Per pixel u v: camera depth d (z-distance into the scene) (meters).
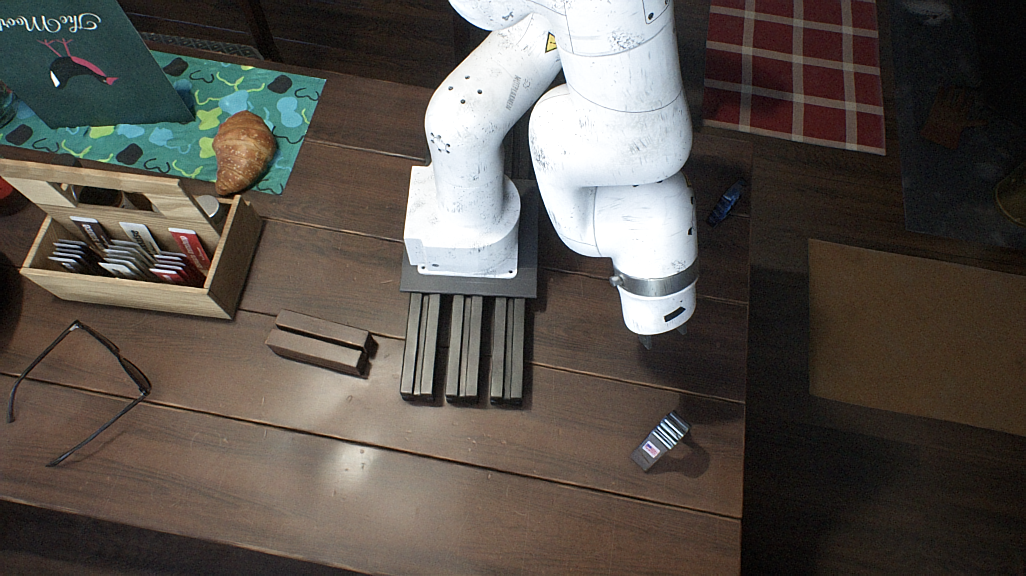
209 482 0.759
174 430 0.783
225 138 0.901
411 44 2.035
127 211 0.772
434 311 0.814
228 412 0.794
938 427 1.570
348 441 0.786
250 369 0.817
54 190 0.736
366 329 0.844
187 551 0.992
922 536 1.465
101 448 0.772
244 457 0.772
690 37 2.079
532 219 0.867
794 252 1.761
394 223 0.911
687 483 0.774
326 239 0.898
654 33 0.396
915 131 1.929
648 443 0.744
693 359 0.839
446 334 0.844
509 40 0.624
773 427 1.558
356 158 0.955
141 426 0.784
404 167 0.951
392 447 0.782
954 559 1.447
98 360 0.817
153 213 0.771
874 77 2.021
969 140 1.920
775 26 2.101
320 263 0.882
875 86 2.006
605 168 0.476
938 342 1.656
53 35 0.805
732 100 1.968
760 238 1.776
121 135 0.959
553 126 0.477
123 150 0.949
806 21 2.114
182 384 0.807
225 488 0.757
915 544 1.457
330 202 0.923
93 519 1.007
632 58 0.402
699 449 0.791
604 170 0.478
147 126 0.968
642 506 0.761
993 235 1.791
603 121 0.444
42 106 0.915
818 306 1.689
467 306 0.826
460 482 0.767
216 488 0.757
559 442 0.790
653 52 0.405
